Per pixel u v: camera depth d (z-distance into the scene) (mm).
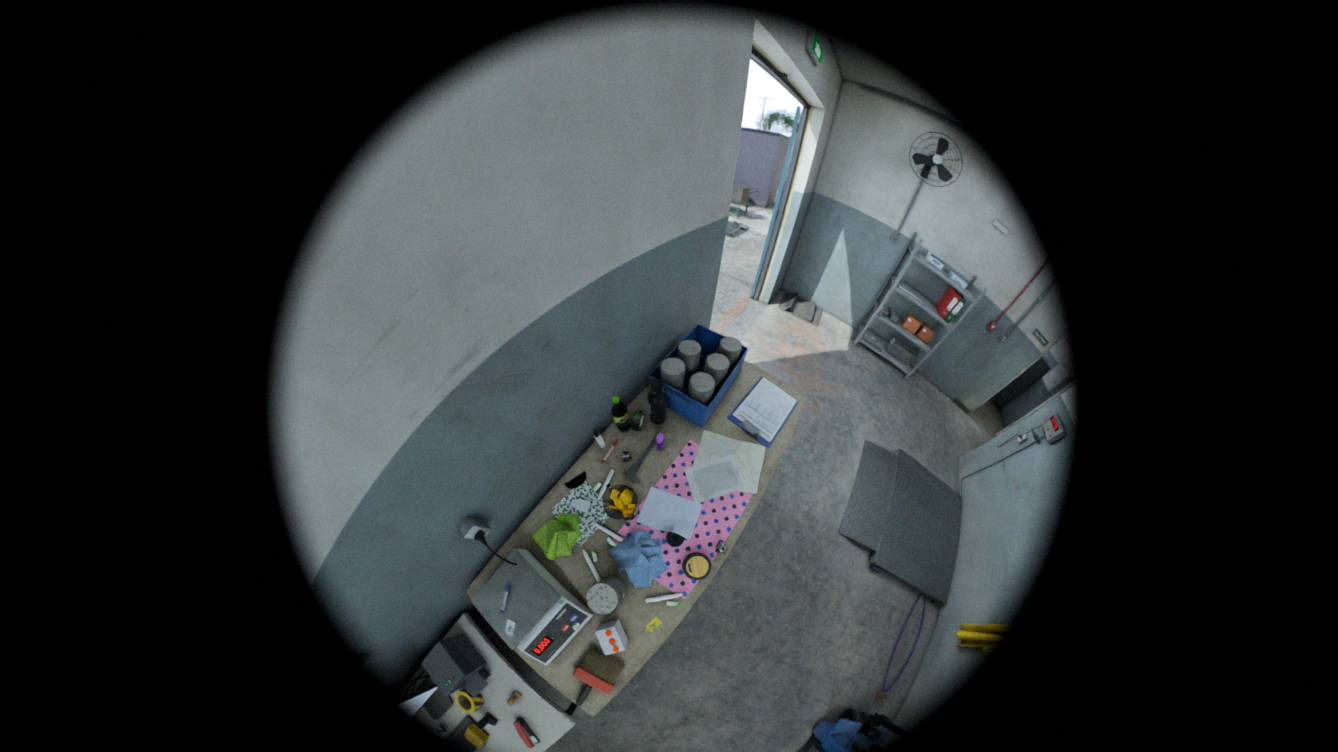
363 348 208
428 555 468
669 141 458
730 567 1486
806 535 1586
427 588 482
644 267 735
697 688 1009
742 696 956
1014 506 832
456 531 556
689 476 957
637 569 754
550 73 163
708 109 444
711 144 569
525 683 542
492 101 148
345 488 220
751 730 781
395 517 347
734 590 1398
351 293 157
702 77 335
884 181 1408
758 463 975
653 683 1028
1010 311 1130
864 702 754
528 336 524
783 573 1446
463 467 512
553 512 857
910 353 2315
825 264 2593
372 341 219
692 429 1068
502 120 184
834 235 2245
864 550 1480
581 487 917
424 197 180
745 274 3431
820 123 1105
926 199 1225
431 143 133
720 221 932
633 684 1017
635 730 800
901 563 1303
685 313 1176
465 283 327
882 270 2133
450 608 614
